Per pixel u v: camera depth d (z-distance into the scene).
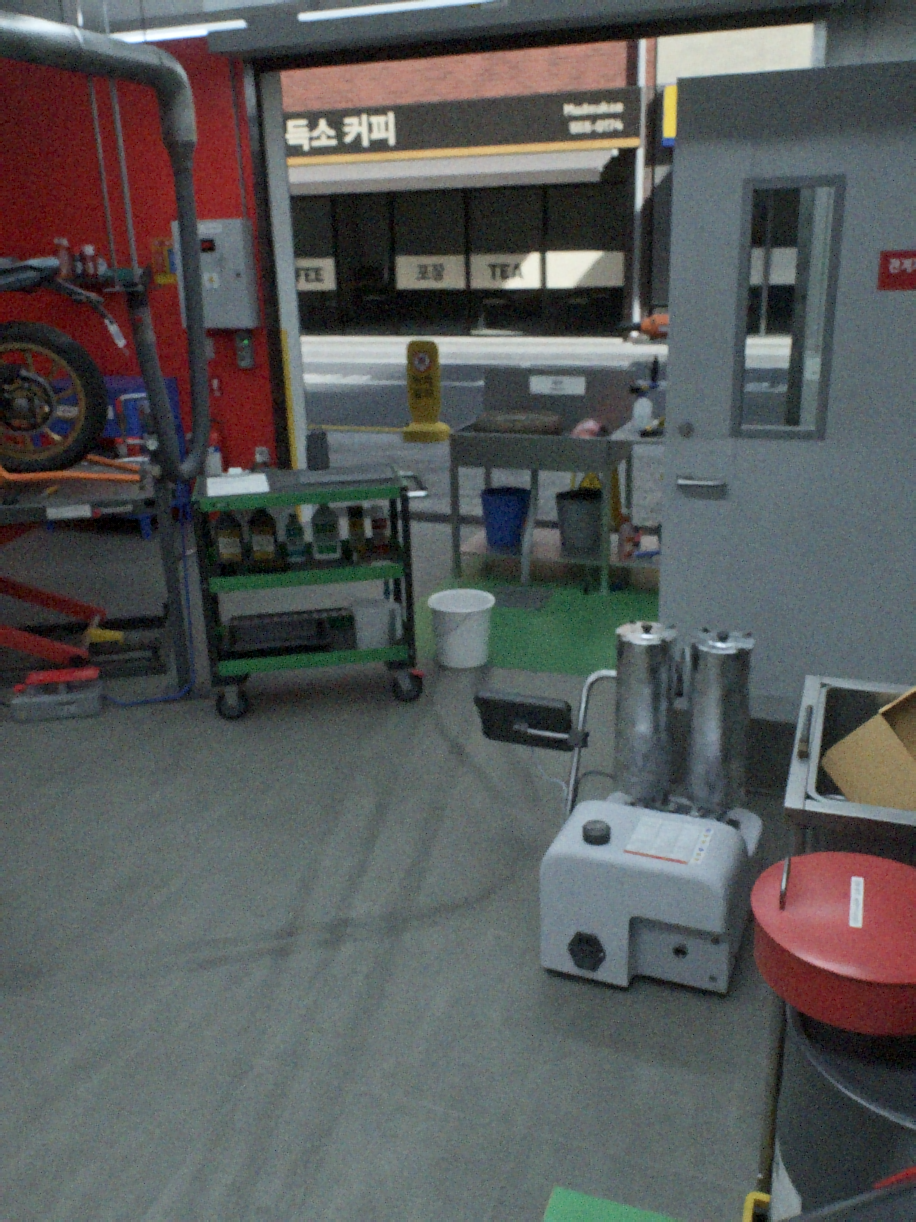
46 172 6.560
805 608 3.170
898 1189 0.653
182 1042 2.422
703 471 3.146
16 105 6.485
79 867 3.116
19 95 6.456
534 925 2.795
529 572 5.695
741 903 2.589
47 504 4.131
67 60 3.226
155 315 6.614
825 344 2.919
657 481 7.674
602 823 2.503
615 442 5.078
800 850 1.672
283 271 6.316
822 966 1.291
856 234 2.812
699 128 2.861
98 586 5.678
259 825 3.311
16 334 4.178
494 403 5.799
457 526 5.502
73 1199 2.031
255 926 2.824
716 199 2.901
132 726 4.017
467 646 4.422
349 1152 2.118
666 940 2.502
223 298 6.269
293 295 6.449
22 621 5.181
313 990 2.577
